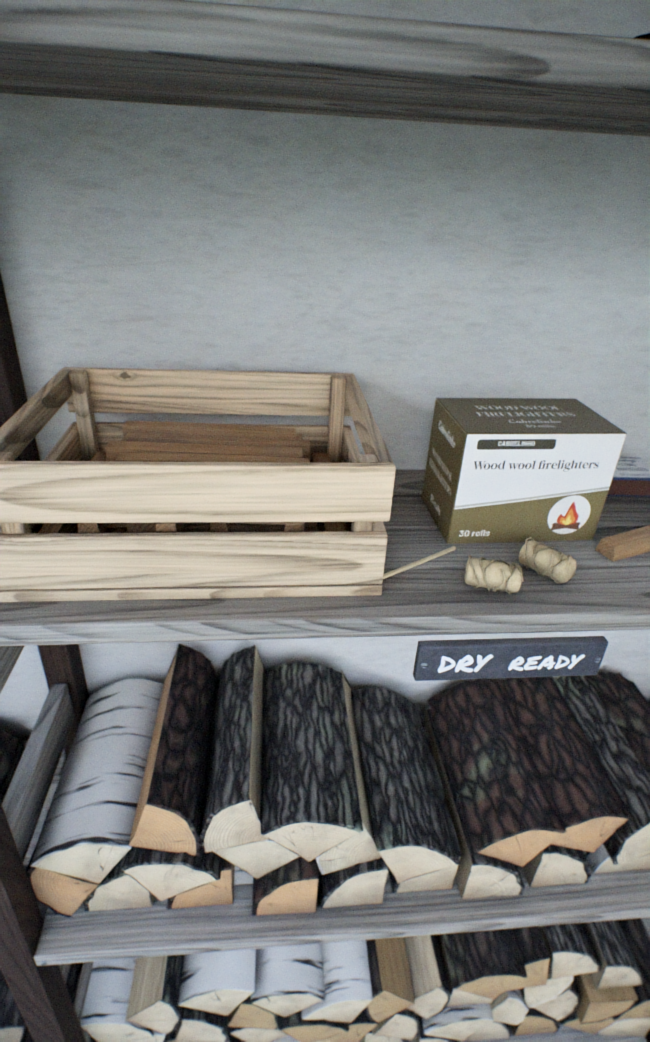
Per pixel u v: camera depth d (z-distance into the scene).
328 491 0.464
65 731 0.850
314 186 0.621
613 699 0.933
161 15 0.290
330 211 0.634
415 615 0.499
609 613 0.516
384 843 0.714
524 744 0.857
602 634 0.982
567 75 0.318
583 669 0.531
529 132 0.614
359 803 0.723
